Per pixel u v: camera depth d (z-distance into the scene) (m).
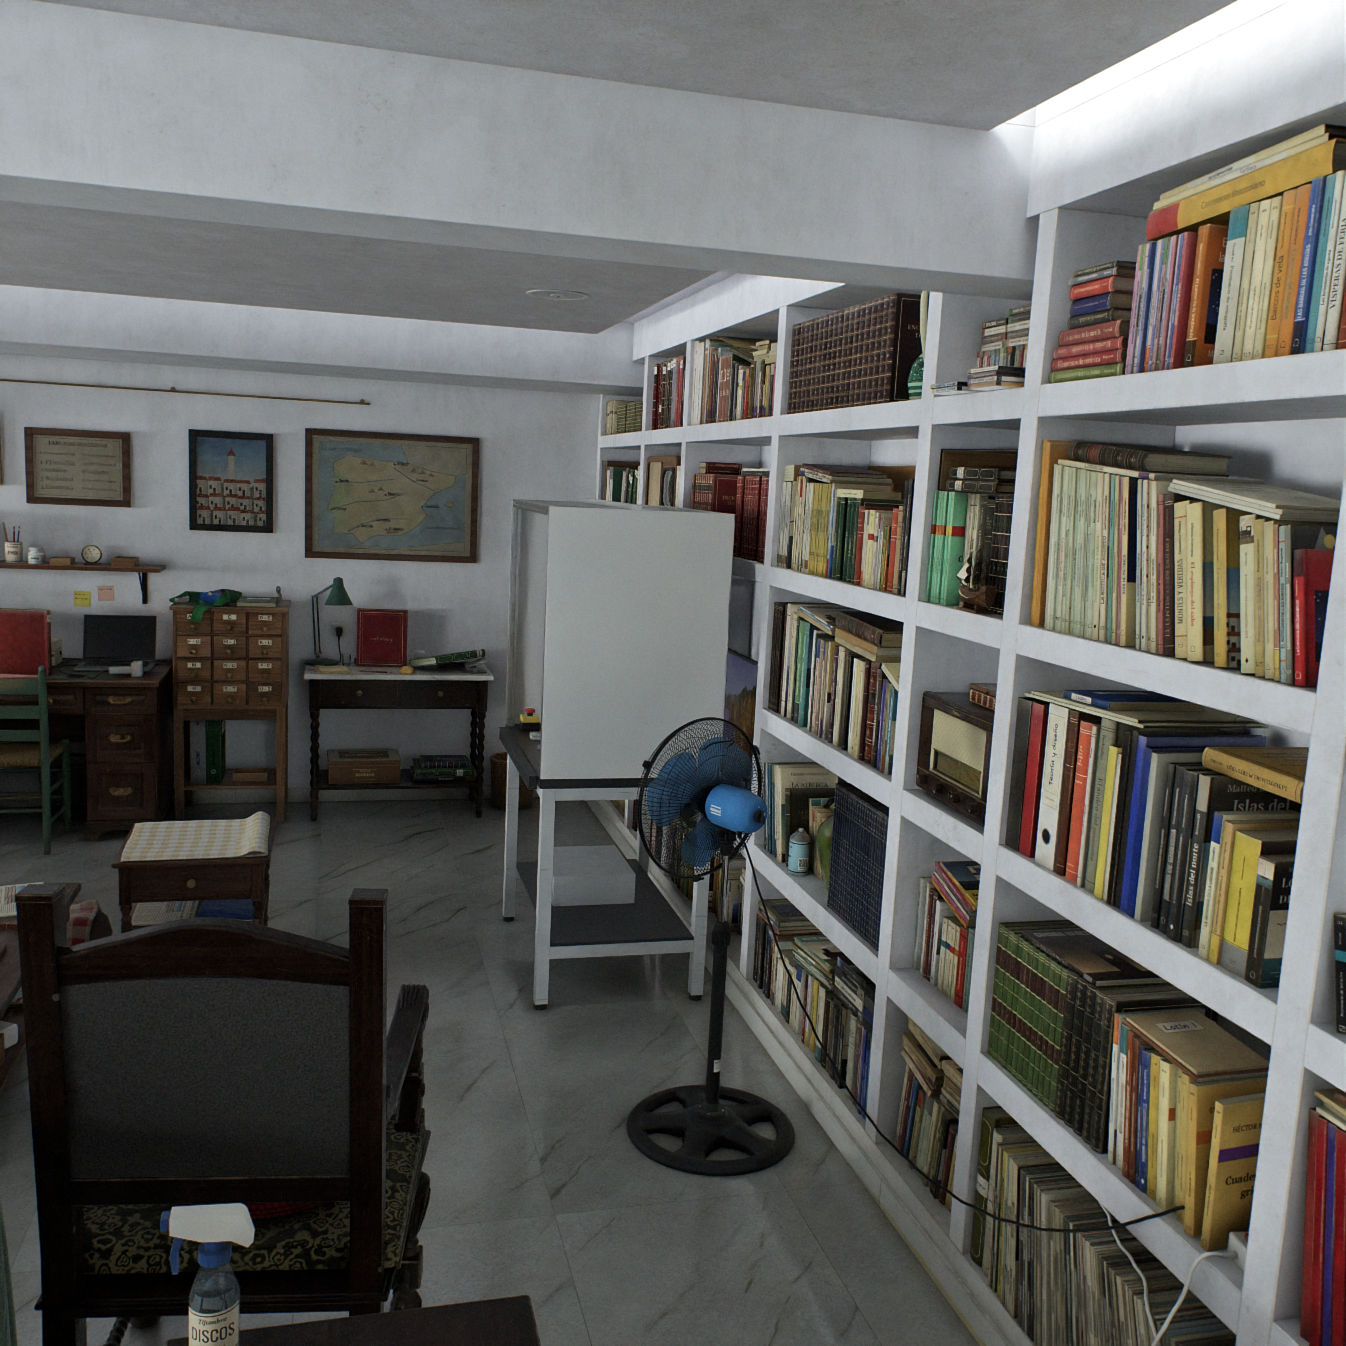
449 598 6.709
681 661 4.133
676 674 4.136
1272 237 1.900
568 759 4.088
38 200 2.278
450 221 2.269
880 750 3.262
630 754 4.139
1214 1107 2.056
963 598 2.810
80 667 5.926
